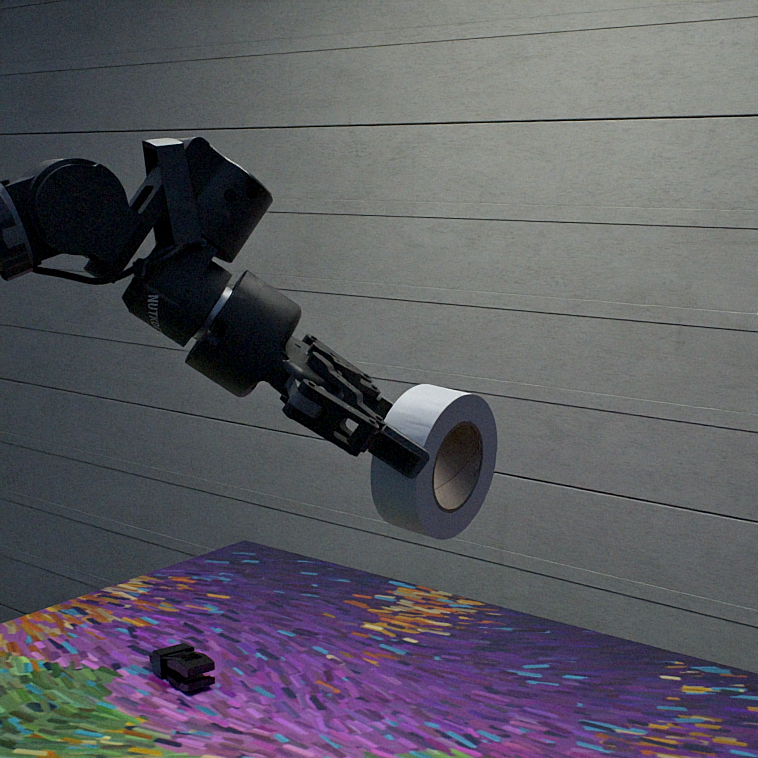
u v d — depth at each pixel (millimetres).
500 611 1536
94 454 2240
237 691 1281
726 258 1427
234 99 1903
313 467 1893
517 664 1366
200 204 742
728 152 1410
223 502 2034
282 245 1877
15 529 2435
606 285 1531
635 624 1564
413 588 1619
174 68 1980
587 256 1543
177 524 2116
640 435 1527
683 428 1489
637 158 1483
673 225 1463
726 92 1402
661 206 1471
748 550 1455
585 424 1576
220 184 744
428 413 791
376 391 823
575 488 1599
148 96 2029
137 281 737
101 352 2194
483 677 1328
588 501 1587
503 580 1688
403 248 1728
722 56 1400
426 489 790
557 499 1617
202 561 1721
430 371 1724
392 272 1747
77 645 1402
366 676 1326
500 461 1668
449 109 1649
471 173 1639
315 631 1457
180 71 1972
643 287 1499
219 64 1914
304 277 1856
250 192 750
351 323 1808
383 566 1825
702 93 1420
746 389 1432
